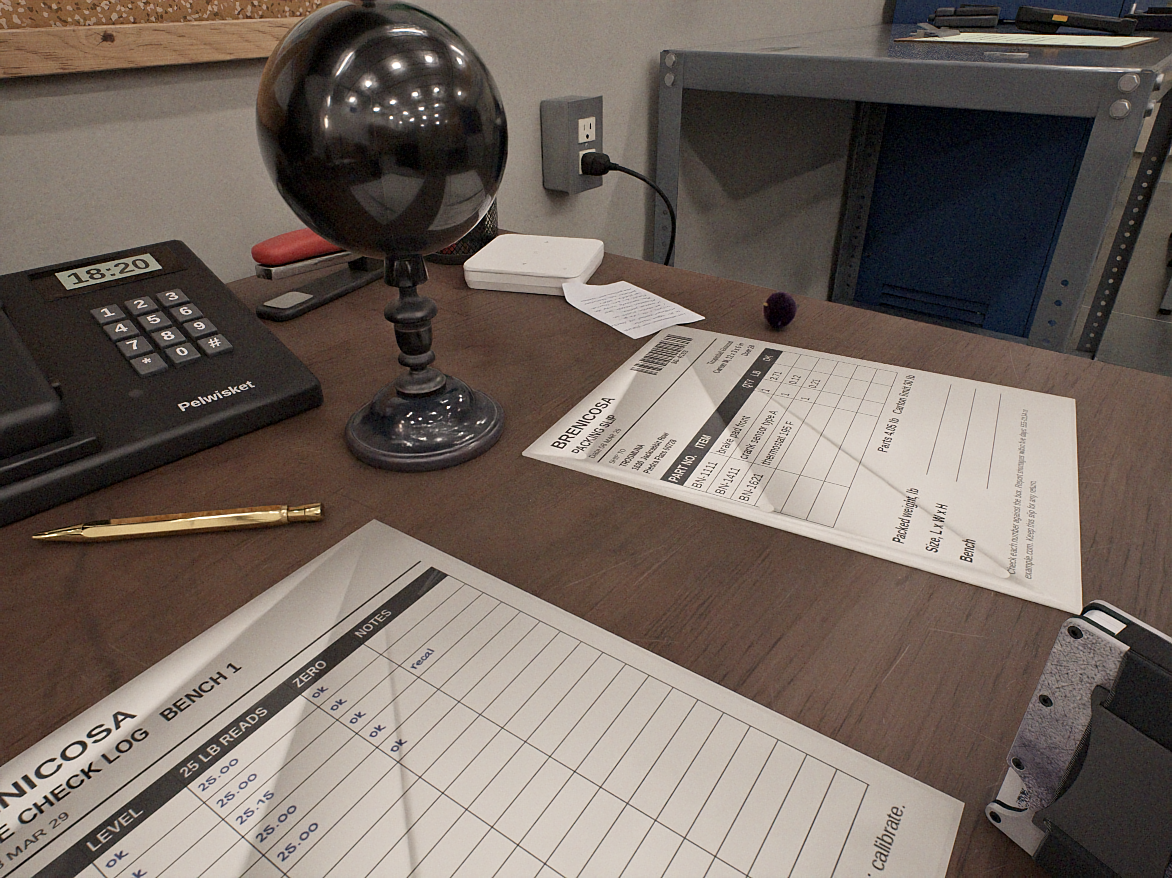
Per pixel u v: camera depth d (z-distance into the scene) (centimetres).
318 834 24.2
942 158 179.0
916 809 24.7
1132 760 19.5
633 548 36.4
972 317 189.9
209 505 39.8
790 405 48.1
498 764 26.3
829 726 27.5
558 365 54.0
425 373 43.9
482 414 45.2
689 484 40.7
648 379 51.6
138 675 29.9
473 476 41.9
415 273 40.4
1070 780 21.3
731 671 29.8
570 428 46.0
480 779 25.8
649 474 41.5
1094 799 20.7
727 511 38.6
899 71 92.7
